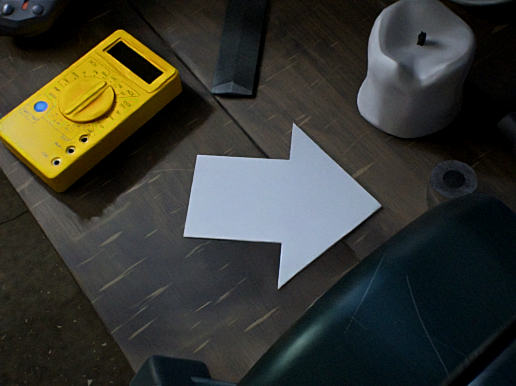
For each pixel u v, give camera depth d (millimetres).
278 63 579
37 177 536
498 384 91
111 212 518
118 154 543
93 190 528
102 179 532
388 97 503
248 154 536
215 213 511
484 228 105
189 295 482
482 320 95
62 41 602
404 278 97
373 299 96
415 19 499
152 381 249
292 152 533
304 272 485
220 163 532
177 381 251
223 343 464
